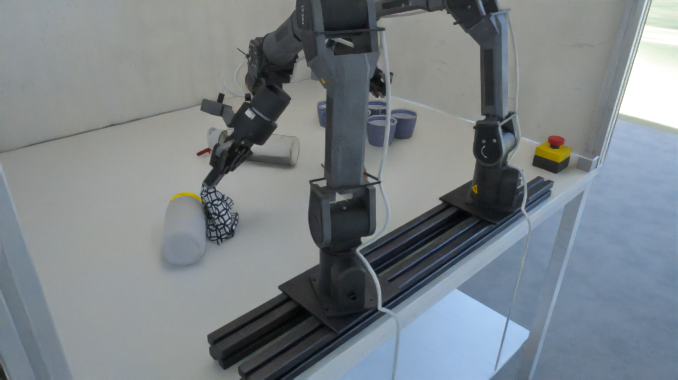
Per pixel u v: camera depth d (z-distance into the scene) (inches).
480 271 91.92
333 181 26.16
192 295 32.51
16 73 49.52
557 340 77.06
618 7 46.69
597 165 50.97
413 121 55.68
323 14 22.83
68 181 45.77
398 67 67.91
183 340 29.05
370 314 30.46
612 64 46.84
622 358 74.10
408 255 37.02
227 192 44.72
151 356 27.92
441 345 62.72
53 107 52.95
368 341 30.11
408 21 64.32
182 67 61.69
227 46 64.99
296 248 37.44
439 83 63.93
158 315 30.80
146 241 37.72
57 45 51.19
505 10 35.27
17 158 49.75
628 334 78.52
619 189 122.03
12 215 13.42
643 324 80.58
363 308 28.90
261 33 68.27
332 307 28.91
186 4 59.33
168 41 59.25
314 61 23.59
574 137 53.61
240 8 64.32
